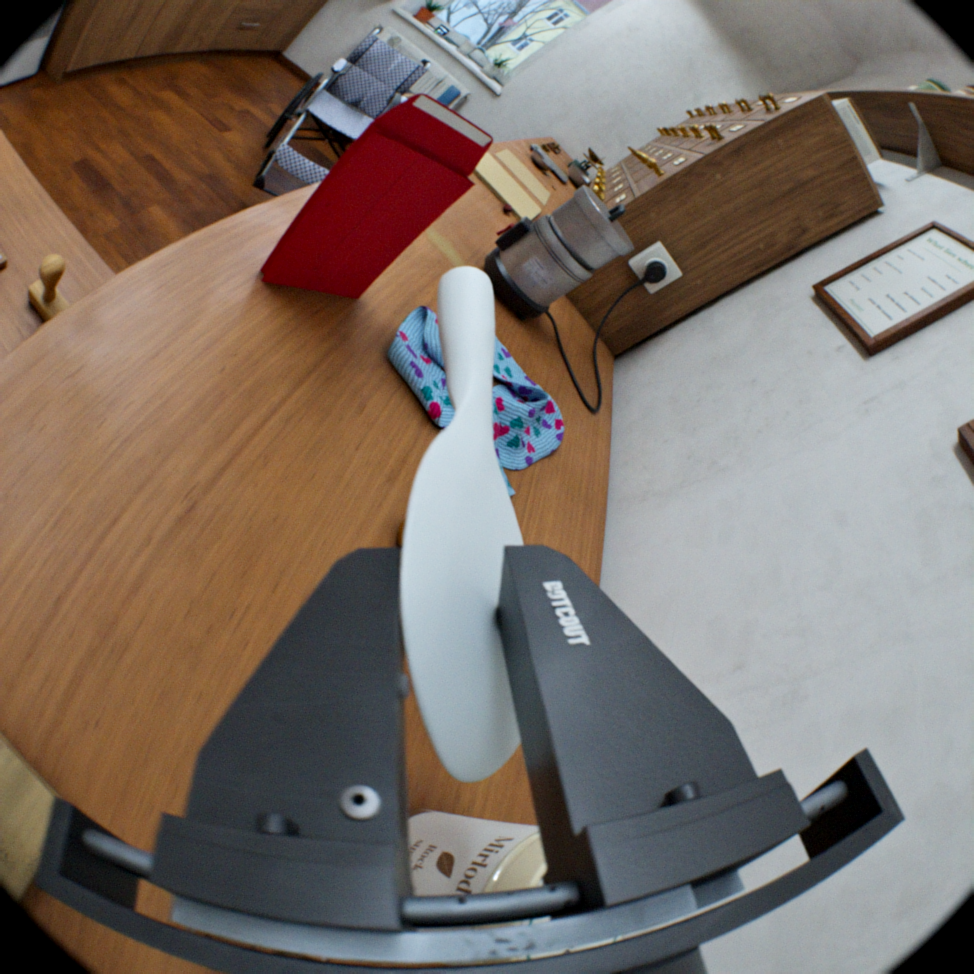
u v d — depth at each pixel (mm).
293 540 305
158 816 155
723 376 699
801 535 417
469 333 183
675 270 817
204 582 244
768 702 329
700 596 472
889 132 604
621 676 79
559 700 74
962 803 122
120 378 239
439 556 109
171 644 212
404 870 51
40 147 745
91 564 191
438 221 663
